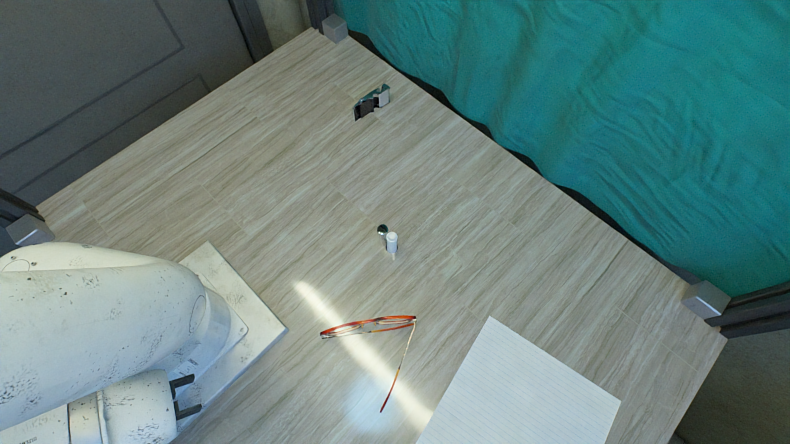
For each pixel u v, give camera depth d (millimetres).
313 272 613
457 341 571
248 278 609
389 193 674
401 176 688
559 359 561
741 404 886
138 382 375
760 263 517
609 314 589
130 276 252
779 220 458
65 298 200
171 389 392
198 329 485
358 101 709
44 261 305
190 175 686
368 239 638
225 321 538
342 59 805
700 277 610
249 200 666
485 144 718
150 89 940
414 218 654
